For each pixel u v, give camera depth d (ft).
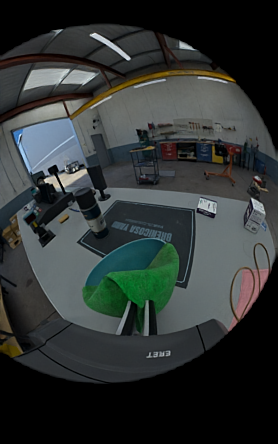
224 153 3.728
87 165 16.002
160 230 1.123
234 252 0.380
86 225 1.686
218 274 0.377
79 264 1.087
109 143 19.080
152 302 0.199
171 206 1.378
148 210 1.495
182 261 0.705
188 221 1.036
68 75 5.117
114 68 5.643
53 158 35.296
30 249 1.527
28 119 7.576
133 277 0.274
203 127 7.132
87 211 1.087
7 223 8.123
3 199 7.649
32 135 35.248
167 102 8.197
